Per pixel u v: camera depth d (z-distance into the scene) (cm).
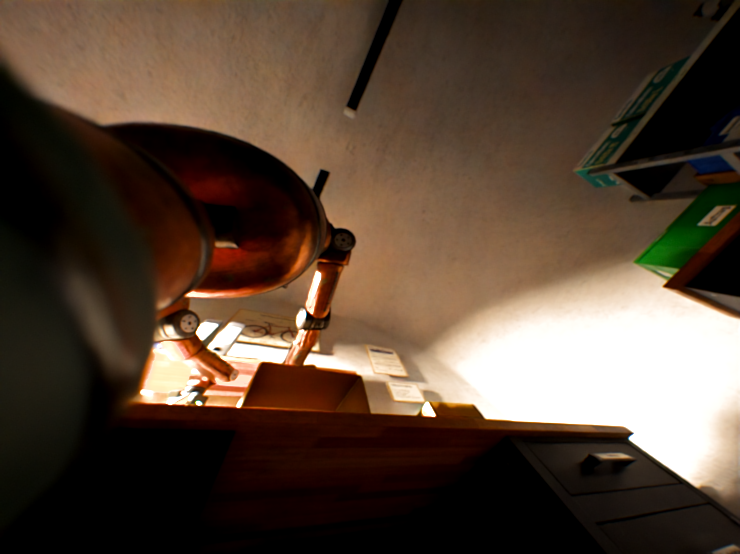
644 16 134.7
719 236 64.9
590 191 146.6
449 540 56.5
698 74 94.2
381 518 60.8
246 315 165.4
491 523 50.0
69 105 111.9
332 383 62.7
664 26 130.7
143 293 6.7
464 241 187.1
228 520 46.5
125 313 5.9
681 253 77.2
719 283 63.1
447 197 186.0
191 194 17.8
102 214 5.6
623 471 55.2
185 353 60.4
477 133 171.0
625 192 134.6
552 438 58.9
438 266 196.5
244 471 40.8
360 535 62.8
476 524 52.5
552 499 42.8
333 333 186.8
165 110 131.1
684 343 98.2
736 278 61.1
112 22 106.9
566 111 153.5
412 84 163.6
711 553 38.3
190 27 120.6
